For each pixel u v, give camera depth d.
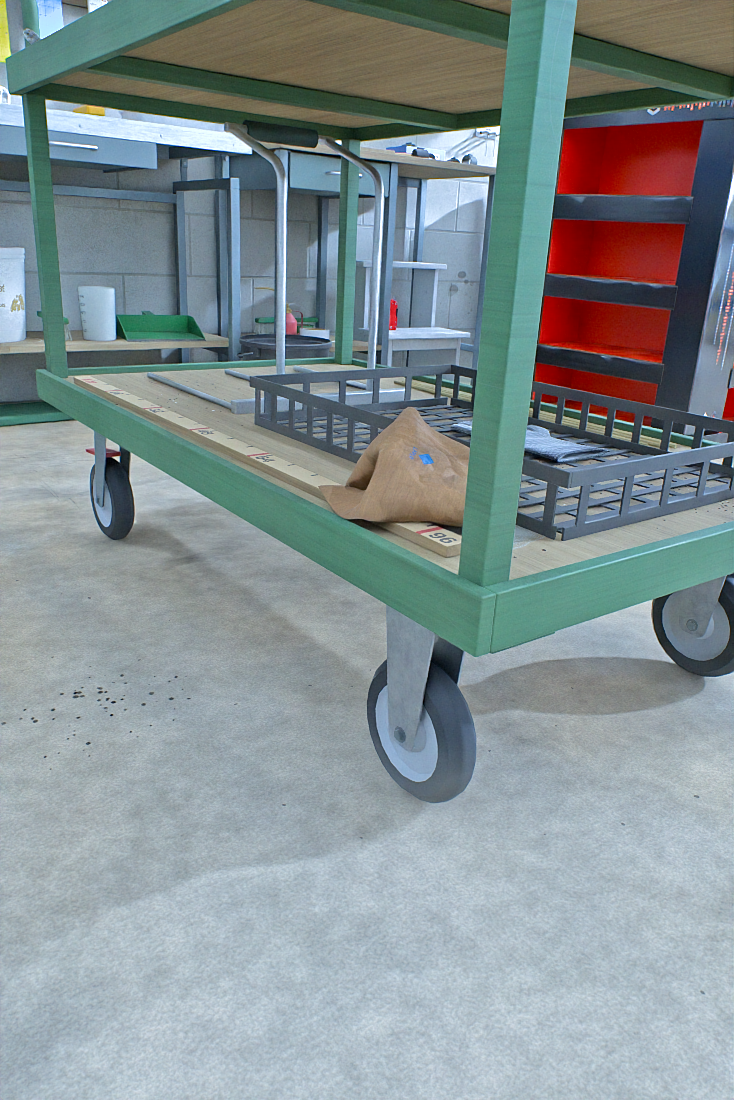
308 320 3.209
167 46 1.062
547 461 1.084
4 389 2.755
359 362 1.845
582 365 2.627
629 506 0.891
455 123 1.478
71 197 2.692
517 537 0.788
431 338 3.175
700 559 0.789
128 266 2.867
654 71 0.985
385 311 2.983
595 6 0.800
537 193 0.545
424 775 0.856
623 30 0.879
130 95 1.451
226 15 0.899
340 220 1.762
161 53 1.104
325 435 1.167
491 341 0.585
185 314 2.982
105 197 2.700
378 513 0.766
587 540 0.790
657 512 0.867
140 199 2.766
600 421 1.335
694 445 1.079
